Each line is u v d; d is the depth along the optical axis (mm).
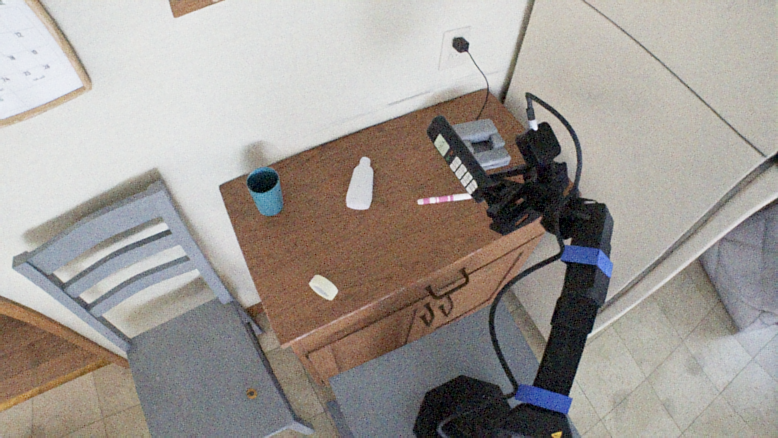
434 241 907
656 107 743
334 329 886
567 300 435
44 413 1293
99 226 756
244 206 937
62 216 750
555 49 949
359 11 779
